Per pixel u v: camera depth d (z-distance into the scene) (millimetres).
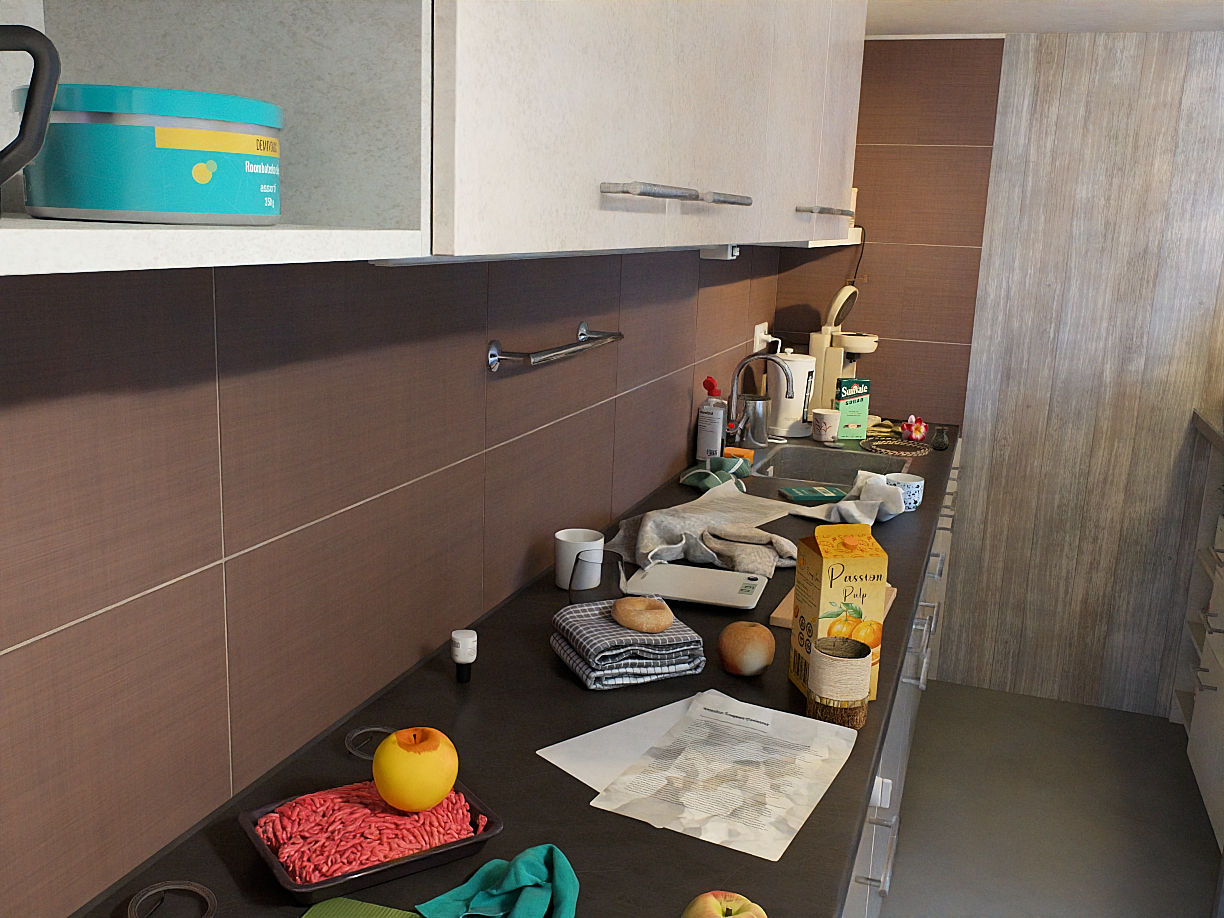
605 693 1469
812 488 2611
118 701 995
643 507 2420
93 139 604
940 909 2484
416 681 1483
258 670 1188
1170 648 3482
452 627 1627
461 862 1075
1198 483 3368
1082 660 3577
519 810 1173
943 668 3731
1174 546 3423
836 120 2254
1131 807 2961
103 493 951
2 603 864
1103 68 3246
